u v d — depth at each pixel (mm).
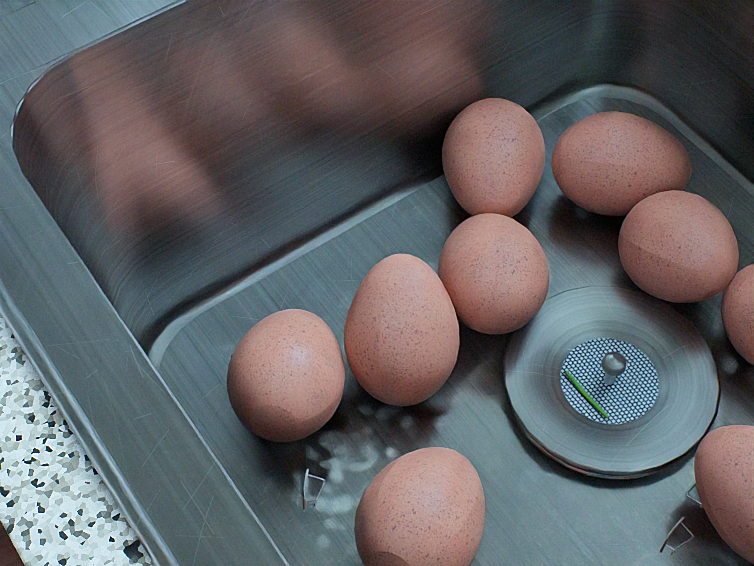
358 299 580
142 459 378
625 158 630
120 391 393
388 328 566
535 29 666
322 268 662
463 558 522
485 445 597
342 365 583
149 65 513
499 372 621
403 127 654
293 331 571
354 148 640
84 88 500
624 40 703
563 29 682
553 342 621
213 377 624
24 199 440
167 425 385
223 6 516
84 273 420
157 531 364
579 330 626
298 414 558
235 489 372
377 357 570
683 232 593
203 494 371
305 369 559
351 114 619
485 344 631
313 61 574
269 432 563
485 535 570
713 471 530
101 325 408
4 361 404
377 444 599
